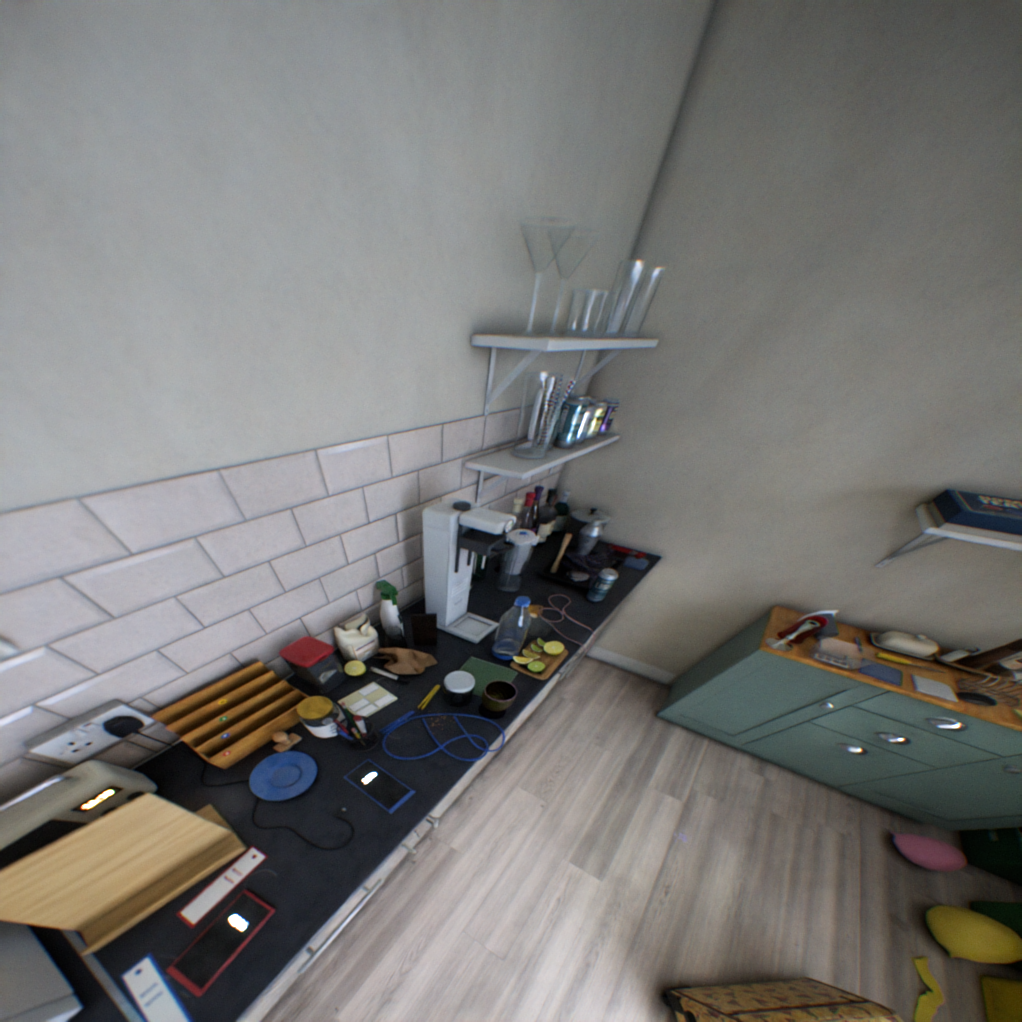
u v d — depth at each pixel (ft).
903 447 3.188
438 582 3.128
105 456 1.428
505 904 4.266
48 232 1.044
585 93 1.966
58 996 1.580
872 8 2.024
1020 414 2.763
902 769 4.479
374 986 3.705
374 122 1.413
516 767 5.582
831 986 3.529
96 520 1.518
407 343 2.090
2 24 0.841
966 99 2.074
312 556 2.519
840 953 4.042
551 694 6.706
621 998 3.706
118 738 2.152
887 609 4.180
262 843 2.171
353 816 2.308
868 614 4.319
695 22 2.203
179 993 1.686
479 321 2.374
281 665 2.996
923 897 4.479
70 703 1.897
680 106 2.524
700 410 3.695
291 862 2.102
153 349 1.345
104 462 1.436
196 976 1.709
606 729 6.170
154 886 1.961
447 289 2.069
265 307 1.513
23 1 0.843
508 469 3.002
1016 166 2.138
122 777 2.070
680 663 6.420
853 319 2.822
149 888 1.954
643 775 5.561
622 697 6.715
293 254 1.475
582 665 7.307
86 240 1.099
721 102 2.442
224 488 1.817
